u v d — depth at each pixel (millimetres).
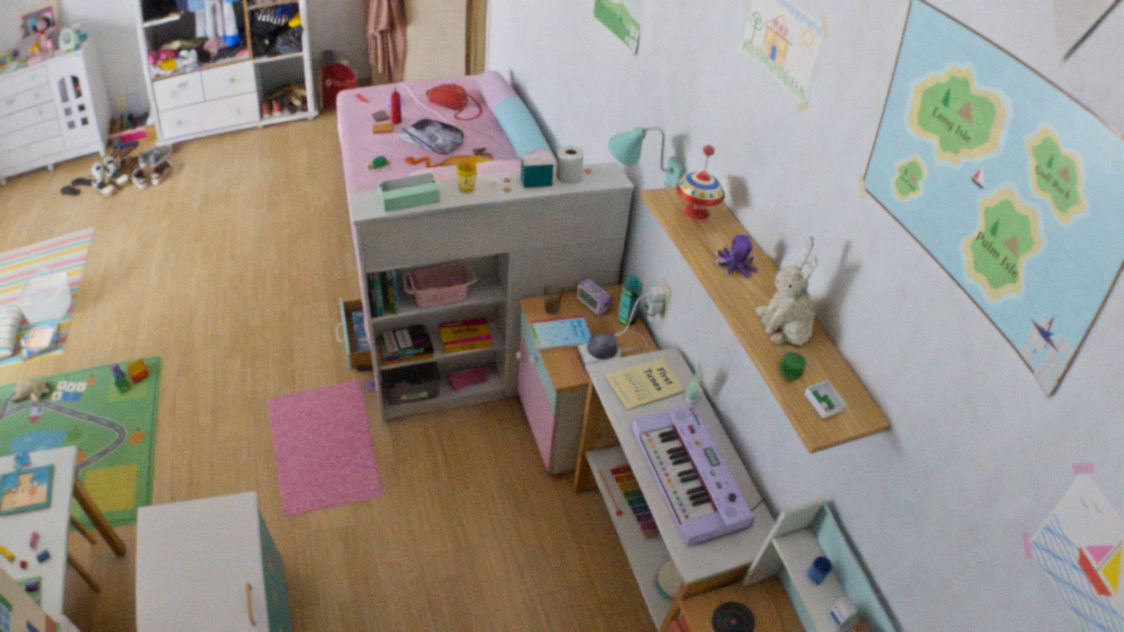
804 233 1633
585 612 2412
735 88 1795
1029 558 1031
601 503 2748
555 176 2509
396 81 5111
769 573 1878
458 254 2489
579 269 2702
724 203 1966
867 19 1242
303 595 2361
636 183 2551
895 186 1288
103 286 3450
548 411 2575
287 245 3767
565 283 2730
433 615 2362
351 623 2306
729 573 1851
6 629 1100
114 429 2776
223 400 2966
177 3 3867
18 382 2804
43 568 1678
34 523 1781
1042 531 999
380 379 2992
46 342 3050
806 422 1409
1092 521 881
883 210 1341
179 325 3276
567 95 3097
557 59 3139
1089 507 889
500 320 2884
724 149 1919
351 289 3537
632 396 2224
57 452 1988
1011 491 1078
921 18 1094
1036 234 957
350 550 2516
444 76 5181
